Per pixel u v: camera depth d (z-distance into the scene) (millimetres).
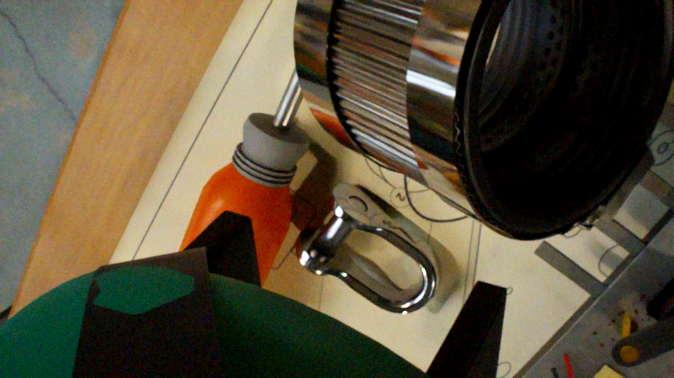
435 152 140
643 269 194
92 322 77
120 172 281
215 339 71
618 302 200
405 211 242
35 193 1482
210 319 75
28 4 1321
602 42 177
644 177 189
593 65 180
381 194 243
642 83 169
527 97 193
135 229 288
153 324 75
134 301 80
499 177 174
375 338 264
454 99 130
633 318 200
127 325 76
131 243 291
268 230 237
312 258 240
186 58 252
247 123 231
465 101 131
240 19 239
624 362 192
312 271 243
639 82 170
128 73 264
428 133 139
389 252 250
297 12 165
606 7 172
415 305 241
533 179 173
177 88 258
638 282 196
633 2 164
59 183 295
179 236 281
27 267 323
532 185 171
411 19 138
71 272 311
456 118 133
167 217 280
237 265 118
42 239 311
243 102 250
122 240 292
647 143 174
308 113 243
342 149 243
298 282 268
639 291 197
